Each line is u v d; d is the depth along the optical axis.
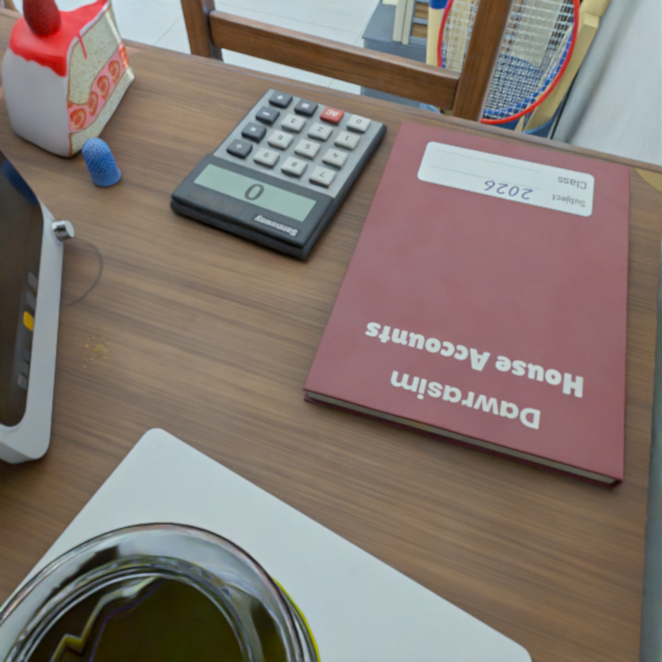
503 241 0.354
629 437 0.299
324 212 0.365
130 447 0.292
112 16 0.419
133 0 1.946
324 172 0.384
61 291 0.345
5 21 0.506
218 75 0.468
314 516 0.274
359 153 0.402
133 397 0.307
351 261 0.343
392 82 0.686
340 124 0.419
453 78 0.652
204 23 0.718
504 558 0.265
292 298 0.345
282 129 0.415
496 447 0.289
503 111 1.005
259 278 0.353
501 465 0.290
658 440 0.336
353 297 0.328
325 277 0.355
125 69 0.448
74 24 0.388
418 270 0.340
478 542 0.269
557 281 0.337
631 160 0.419
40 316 0.312
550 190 0.379
